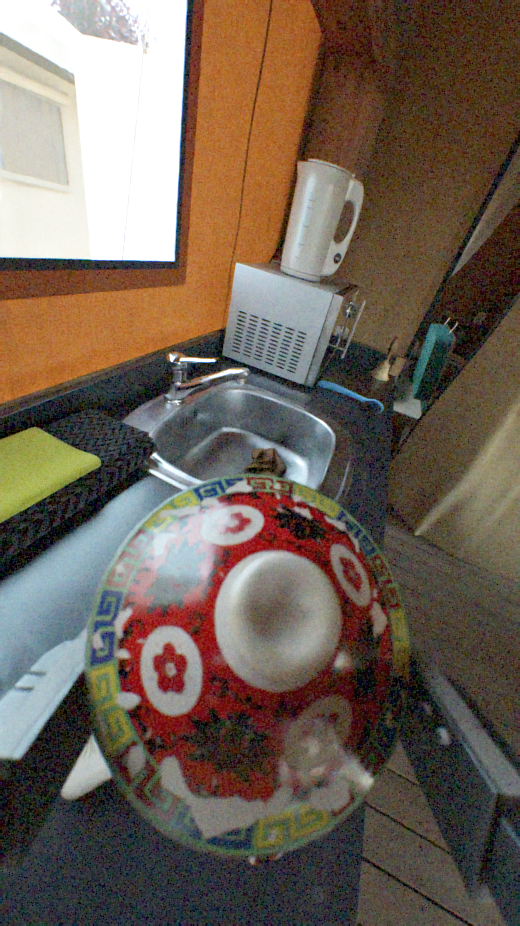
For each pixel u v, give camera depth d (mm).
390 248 1253
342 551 83
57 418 530
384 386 1174
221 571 68
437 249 1203
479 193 1090
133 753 61
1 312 483
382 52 754
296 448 897
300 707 60
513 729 1213
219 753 58
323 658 55
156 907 207
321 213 789
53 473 399
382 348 1448
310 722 61
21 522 361
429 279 1260
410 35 972
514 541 1693
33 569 357
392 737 72
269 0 733
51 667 71
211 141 750
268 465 799
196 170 744
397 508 1856
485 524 1653
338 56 934
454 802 60
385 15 656
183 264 837
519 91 953
